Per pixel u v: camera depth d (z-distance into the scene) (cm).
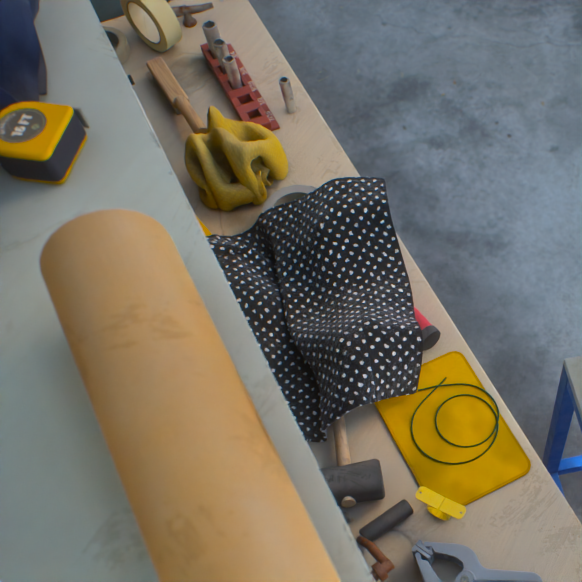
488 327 213.5
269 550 48.6
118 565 58.5
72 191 75.7
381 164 241.3
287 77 136.4
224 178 127.4
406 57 264.5
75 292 57.8
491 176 239.6
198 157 124.1
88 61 84.5
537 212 233.0
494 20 274.2
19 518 60.1
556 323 214.4
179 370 54.4
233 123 130.9
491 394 114.9
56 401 64.9
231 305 69.7
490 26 272.6
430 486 107.5
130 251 59.4
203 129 133.4
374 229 116.5
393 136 247.0
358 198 115.5
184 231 73.6
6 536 59.4
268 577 47.5
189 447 51.3
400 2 278.2
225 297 70.1
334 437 107.9
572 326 214.0
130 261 58.8
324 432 107.9
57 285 59.3
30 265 71.5
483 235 228.6
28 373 66.2
